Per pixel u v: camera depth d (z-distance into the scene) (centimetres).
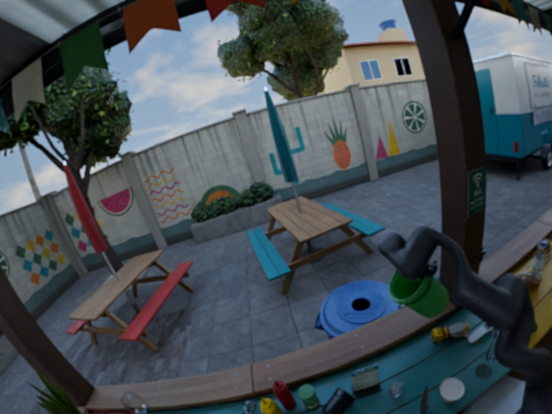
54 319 343.6
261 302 286.3
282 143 297.9
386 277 260.3
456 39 52.1
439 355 71.8
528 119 301.3
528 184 325.0
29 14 38.2
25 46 50.3
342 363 81.4
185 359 215.9
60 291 463.2
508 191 333.5
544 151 326.2
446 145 71.1
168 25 38.9
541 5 78.6
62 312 368.5
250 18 495.3
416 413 54.7
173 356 222.9
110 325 300.0
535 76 279.1
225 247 491.7
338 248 292.1
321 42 670.1
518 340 31.2
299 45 615.8
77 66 38.0
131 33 37.8
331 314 142.5
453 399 49.3
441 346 75.1
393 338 84.3
